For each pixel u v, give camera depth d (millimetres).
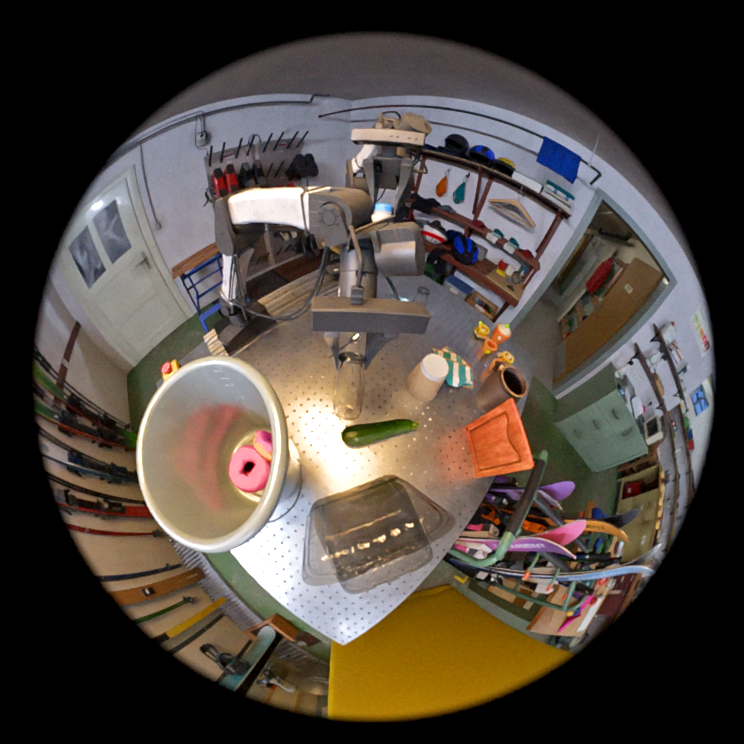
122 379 1090
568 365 1712
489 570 552
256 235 296
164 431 215
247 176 955
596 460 1237
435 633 386
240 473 335
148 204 515
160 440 202
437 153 954
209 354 546
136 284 900
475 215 1365
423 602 689
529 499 321
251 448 366
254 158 1002
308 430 480
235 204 195
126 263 666
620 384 911
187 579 438
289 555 318
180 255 1196
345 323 187
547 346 2284
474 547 464
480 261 1504
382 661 233
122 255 579
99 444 409
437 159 1156
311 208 186
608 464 1090
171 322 1528
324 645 502
